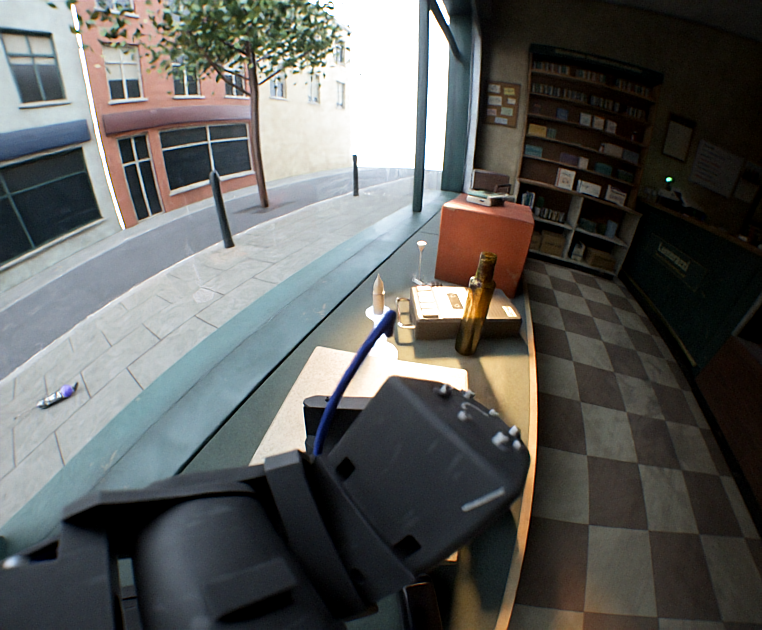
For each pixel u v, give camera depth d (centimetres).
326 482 8.7
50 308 161.1
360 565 6.6
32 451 50.7
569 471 72.1
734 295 65.3
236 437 35.3
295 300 69.1
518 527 24.3
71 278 231.8
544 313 159.0
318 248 248.8
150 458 28.8
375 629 15.0
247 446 34.2
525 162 215.4
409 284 76.6
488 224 62.5
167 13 140.0
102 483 22.4
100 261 278.8
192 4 147.9
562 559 46.7
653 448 69.6
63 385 87.5
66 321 142.0
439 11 92.1
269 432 27.1
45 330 128.2
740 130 76.5
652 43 84.2
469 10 121.9
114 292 185.9
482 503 5.7
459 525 5.8
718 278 77.8
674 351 114.3
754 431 39.8
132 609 5.6
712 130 94.0
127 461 27.1
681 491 49.7
